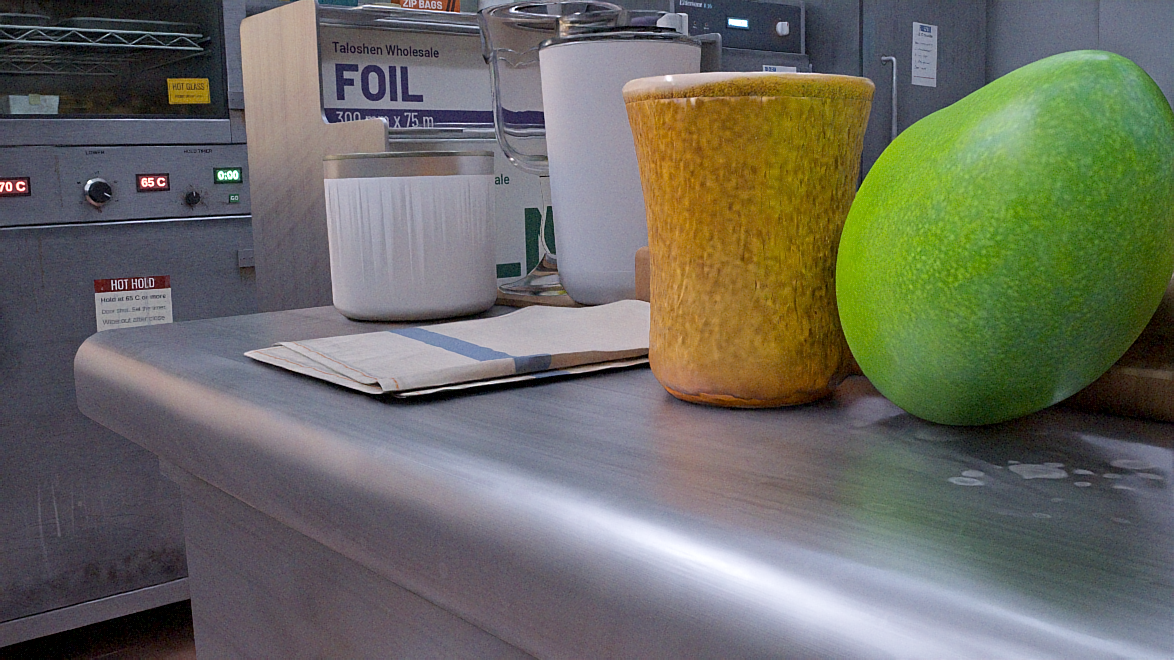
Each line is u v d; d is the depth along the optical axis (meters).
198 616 0.491
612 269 0.548
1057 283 0.235
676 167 0.326
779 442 0.295
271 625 0.424
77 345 2.107
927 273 0.253
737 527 0.227
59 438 2.102
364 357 0.423
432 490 0.293
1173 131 0.230
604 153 0.536
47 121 2.030
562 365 0.396
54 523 2.112
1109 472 0.258
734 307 0.326
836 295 0.307
